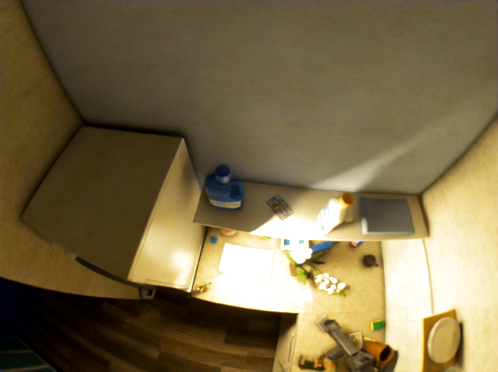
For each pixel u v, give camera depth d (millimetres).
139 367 1119
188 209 947
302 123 673
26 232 578
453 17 279
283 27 454
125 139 818
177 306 1601
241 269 1111
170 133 855
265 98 629
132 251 505
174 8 463
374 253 1078
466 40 298
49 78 682
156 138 811
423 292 581
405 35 371
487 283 266
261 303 973
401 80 462
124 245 516
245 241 1255
